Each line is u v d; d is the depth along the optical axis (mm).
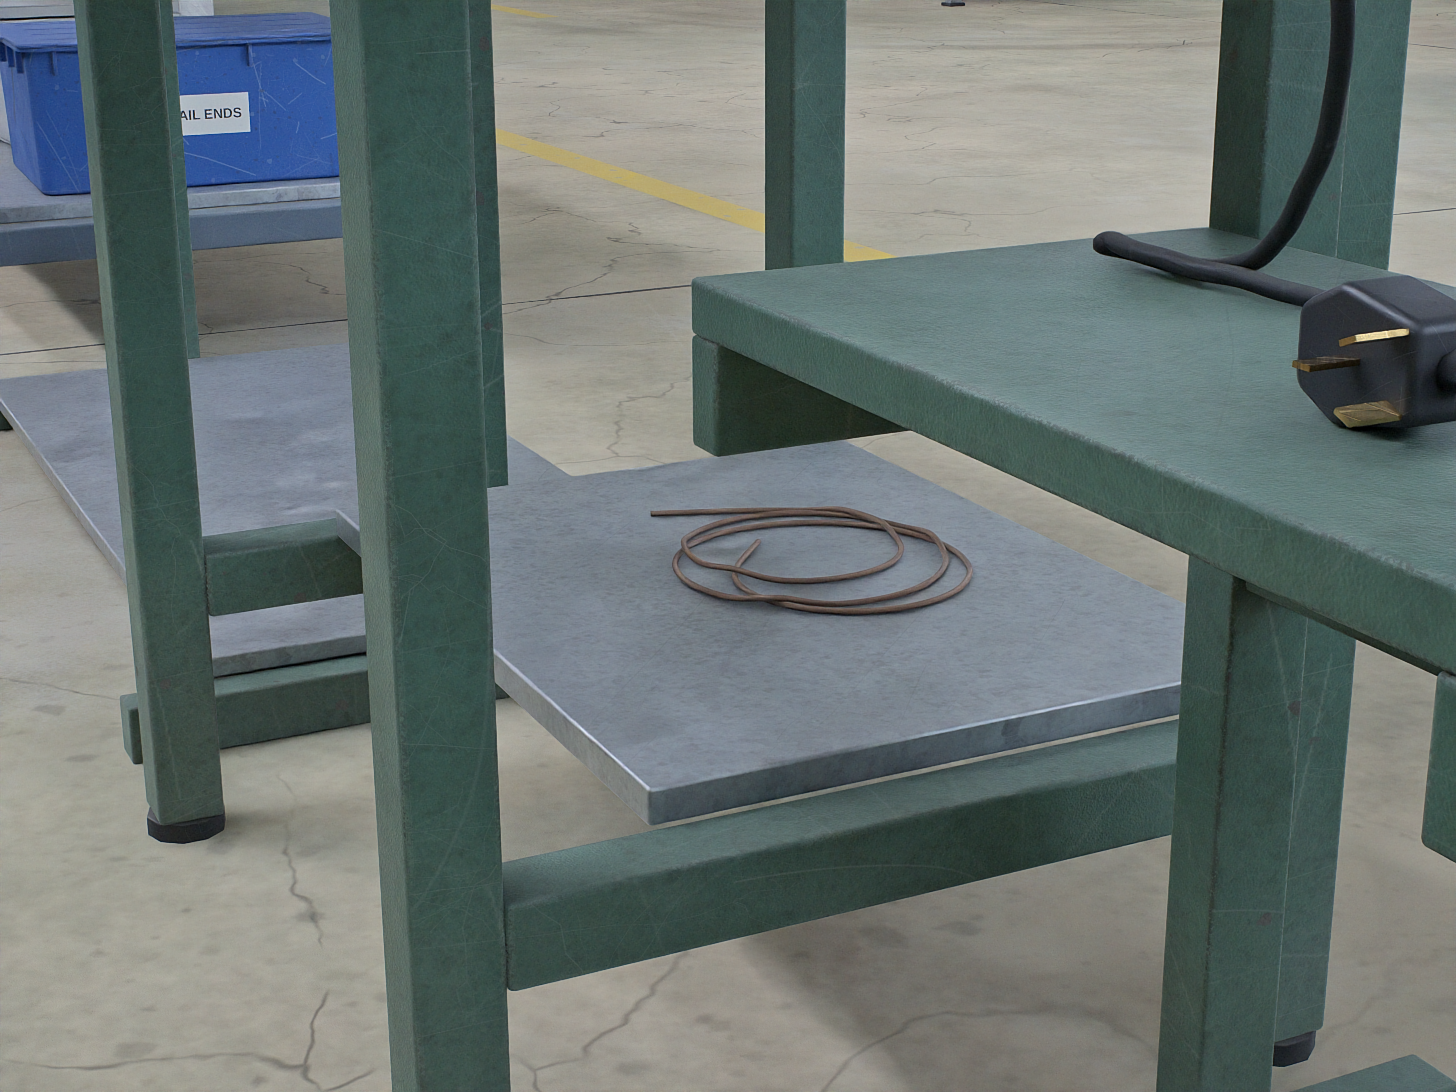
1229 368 626
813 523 1292
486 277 1476
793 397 768
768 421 766
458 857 862
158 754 1327
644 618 1144
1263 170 819
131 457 1271
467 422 814
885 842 953
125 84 1213
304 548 1332
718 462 1425
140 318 1252
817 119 1407
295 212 2518
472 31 1426
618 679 1062
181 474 1286
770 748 981
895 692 1044
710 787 953
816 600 1155
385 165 774
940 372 623
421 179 781
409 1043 885
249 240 2504
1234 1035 936
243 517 1802
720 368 752
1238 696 884
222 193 2516
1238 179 831
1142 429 563
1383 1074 1016
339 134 798
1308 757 1051
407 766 842
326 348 2390
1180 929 931
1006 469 594
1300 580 491
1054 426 571
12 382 2250
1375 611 470
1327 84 647
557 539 1272
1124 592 1178
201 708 1331
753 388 760
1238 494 509
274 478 1910
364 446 825
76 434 2054
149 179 1233
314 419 2101
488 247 1471
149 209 1237
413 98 772
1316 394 568
